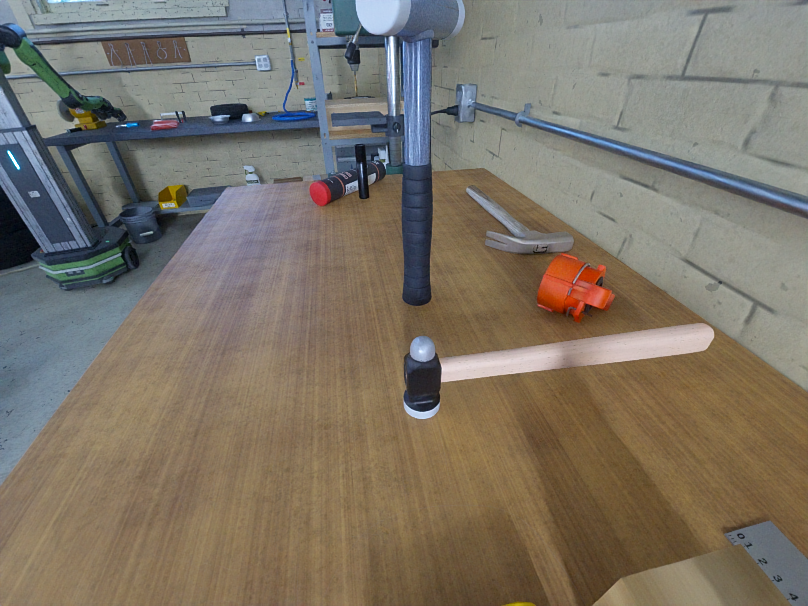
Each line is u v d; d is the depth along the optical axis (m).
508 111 0.822
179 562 0.231
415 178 0.373
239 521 0.252
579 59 0.595
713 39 0.381
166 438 0.310
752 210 0.367
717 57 0.380
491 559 0.229
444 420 0.320
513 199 0.806
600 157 0.578
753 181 0.345
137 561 0.231
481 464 0.284
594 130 0.584
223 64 2.707
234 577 0.223
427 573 0.223
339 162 2.638
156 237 2.846
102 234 2.354
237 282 0.530
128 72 2.630
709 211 0.412
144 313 0.469
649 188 0.492
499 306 0.463
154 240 2.838
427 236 0.415
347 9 1.058
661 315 0.438
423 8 0.276
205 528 0.248
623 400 0.332
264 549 0.237
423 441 0.302
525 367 0.313
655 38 0.450
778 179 0.340
